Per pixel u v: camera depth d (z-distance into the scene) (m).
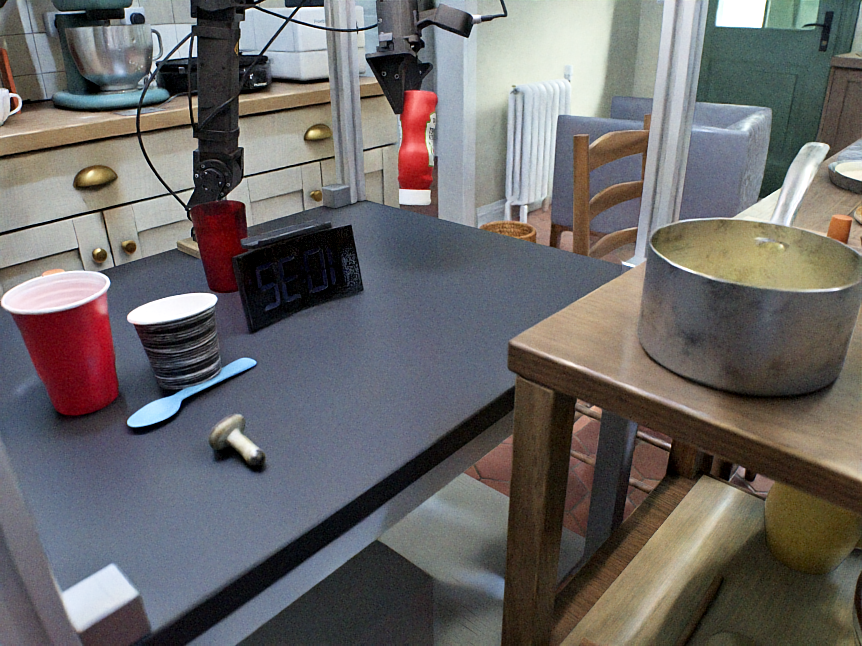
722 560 0.816
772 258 0.566
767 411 0.450
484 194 3.481
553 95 3.386
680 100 0.786
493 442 0.687
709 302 0.455
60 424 0.613
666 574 0.799
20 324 0.575
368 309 0.836
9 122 1.456
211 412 0.630
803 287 0.552
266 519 0.498
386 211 1.220
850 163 1.469
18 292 0.610
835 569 0.787
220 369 0.683
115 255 1.564
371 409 0.632
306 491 0.527
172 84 1.753
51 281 0.636
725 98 3.963
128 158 1.519
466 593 1.081
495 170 3.491
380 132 2.076
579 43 3.724
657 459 1.756
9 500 0.313
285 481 0.538
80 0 1.494
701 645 0.706
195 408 0.637
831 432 0.426
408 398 0.649
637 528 0.872
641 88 4.301
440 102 3.231
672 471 0.975
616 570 0.807
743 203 2.322
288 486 0.533
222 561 0.460
